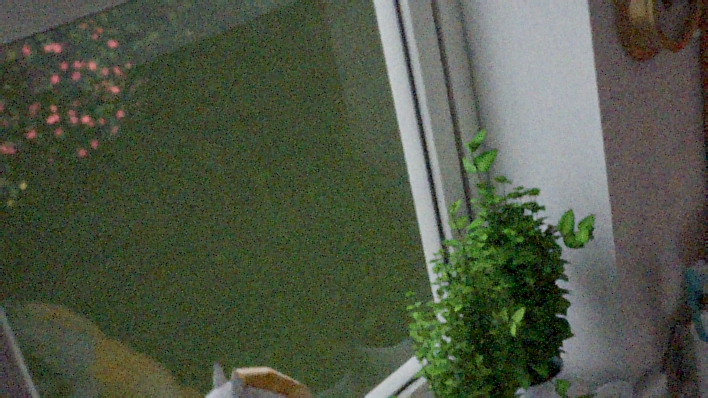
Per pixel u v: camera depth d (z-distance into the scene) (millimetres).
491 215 1415
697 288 1514
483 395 1305
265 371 1014
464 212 1524
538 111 1438
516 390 1333
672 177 1588
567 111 1409
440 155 1459
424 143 1452
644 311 1577
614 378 1584
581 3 1321
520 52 1410
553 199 1494
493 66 1448
